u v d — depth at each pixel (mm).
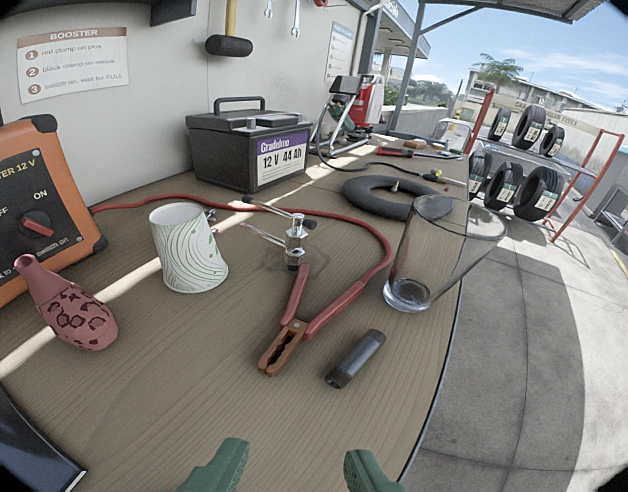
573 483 380
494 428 764
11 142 158
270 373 202
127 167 468
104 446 126
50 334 204
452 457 673
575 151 4652
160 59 388
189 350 224
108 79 331
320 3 562
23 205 197
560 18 877
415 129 3658
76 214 263
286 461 146
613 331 1183
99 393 167
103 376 183
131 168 477
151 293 278
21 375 153
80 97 310
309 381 211
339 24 774
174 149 547
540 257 1900
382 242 401
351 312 284
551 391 884
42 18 147
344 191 530
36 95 242
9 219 187
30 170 190
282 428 171
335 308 265
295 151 565
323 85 936
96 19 229
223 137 453
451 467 634
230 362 219
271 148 489
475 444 711
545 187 1873
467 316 1317
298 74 773
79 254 286
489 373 1007
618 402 719
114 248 337
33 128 173
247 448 88
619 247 2289
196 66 465
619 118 2846
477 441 722
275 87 719
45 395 147
